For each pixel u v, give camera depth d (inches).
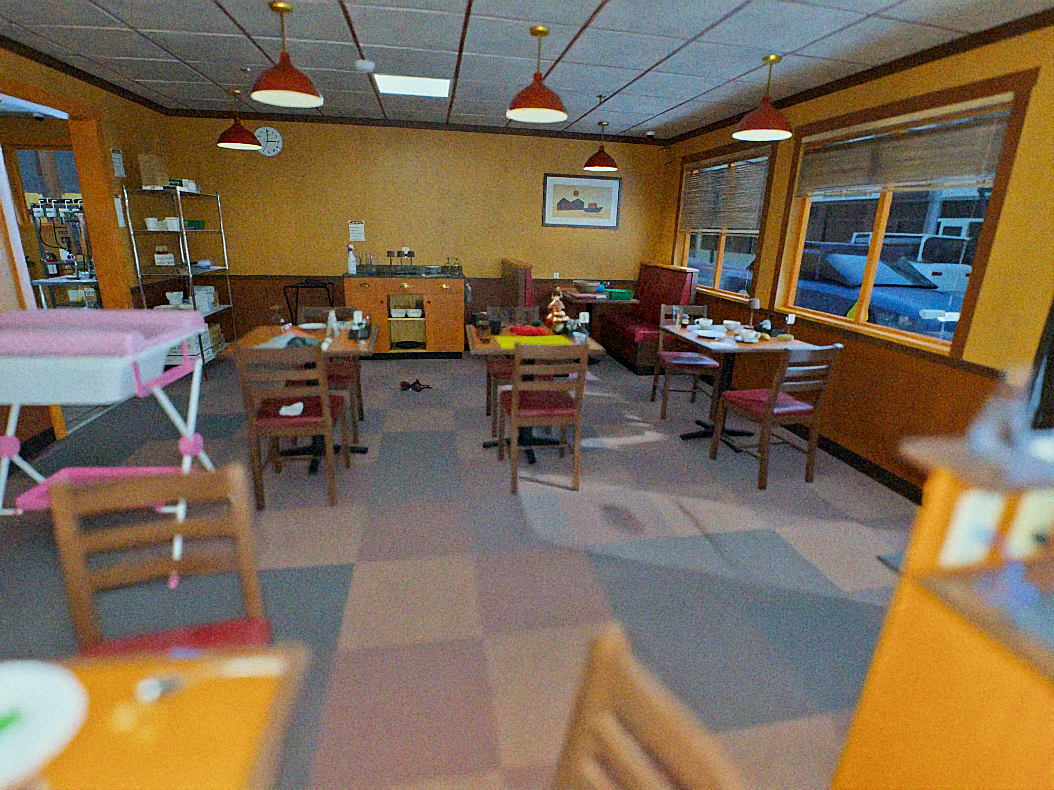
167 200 189.11
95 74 143.48
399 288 208.14
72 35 112.08
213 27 108.38
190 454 83.36
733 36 105.53
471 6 97.31
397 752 55.32
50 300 227.51
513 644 70.93
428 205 216.91
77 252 159.75
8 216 113.43
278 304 217.79
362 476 116.91
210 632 46.91
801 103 143.78
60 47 119.95
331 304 206.29
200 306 184.31
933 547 30.23
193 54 126.47
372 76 143.52
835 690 64.69
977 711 27.70
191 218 201.65
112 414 147.52
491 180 218.48
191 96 170.00
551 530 98.58
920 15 89.66
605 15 98.29
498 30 107.95
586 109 176.63
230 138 161.12
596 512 105.47
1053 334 85.53
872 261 126.37
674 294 206.45
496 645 70.65
